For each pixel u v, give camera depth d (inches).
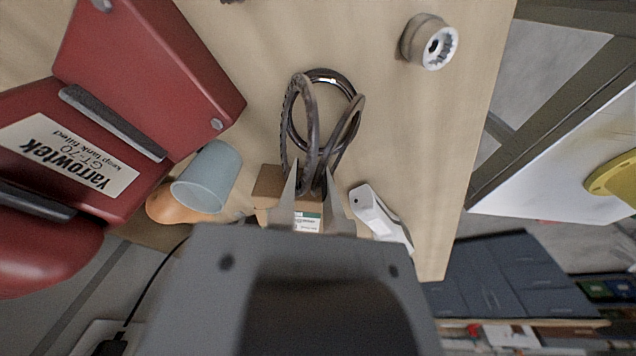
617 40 7.21
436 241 16.88
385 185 11.17
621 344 104.62
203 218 13.02
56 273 4.69
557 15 9.08
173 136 6.85
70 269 4.94
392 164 9.83
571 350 69.87
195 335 2.10
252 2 5.27
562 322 62.10
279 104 7.56
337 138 4.54
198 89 5.48
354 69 6.47
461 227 85.77
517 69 36.50
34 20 5.80
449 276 85.53
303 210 9.31
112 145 6.22
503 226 83.42
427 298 85.02
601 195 10.91
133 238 12.56
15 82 7.33
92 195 5.51
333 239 3.57
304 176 5.07
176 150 7.38
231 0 4.82
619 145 8.71
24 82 7.32
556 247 97.77
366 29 5.62
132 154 6.68
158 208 10.07
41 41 6.23
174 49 4.90
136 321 12.17
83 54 4.91
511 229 85.19
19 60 6.71
